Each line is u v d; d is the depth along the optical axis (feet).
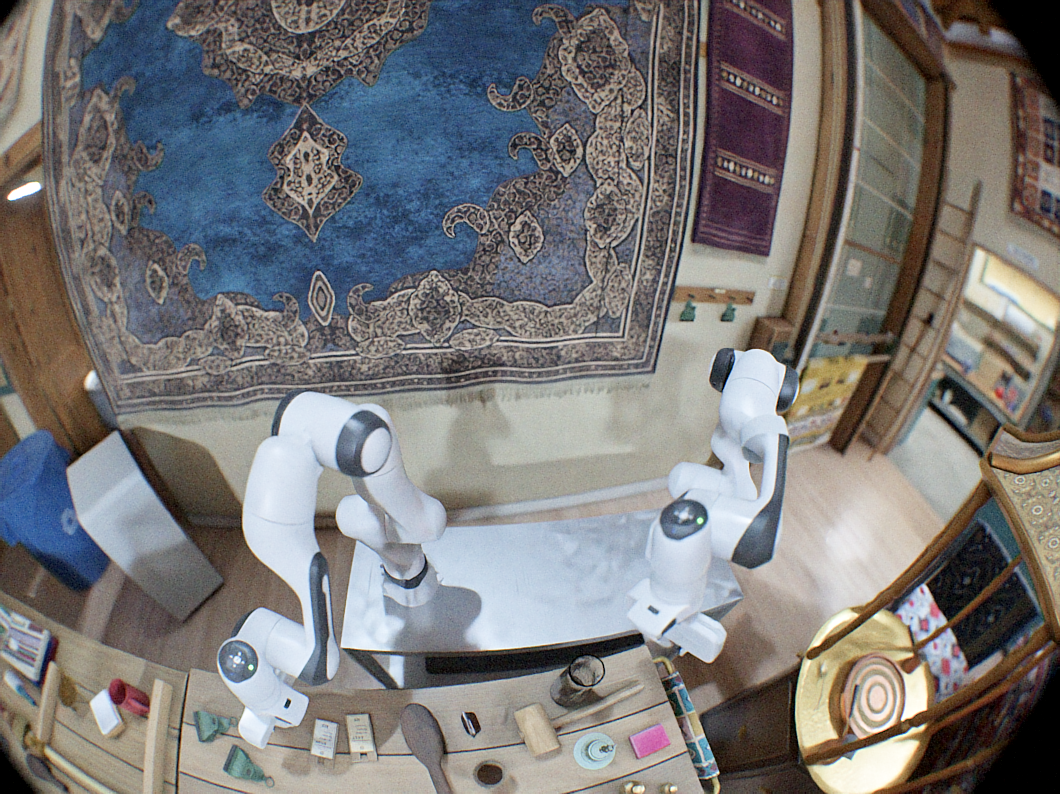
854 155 3.224
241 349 4.017
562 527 3.875
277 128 2.855
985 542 1.814
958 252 4.435
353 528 2.442
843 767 1.009
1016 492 0.565
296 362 4.405
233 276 3.532
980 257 6.656
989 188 2.719
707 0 2.581
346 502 2.523
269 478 1.427
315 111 2.834
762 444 1.704
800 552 5.683
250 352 4.069
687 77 3.153
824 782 0.978
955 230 4.343
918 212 4.528
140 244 2.968
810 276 4.727
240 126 2.690
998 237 2.929
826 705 1.594
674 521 1.443
